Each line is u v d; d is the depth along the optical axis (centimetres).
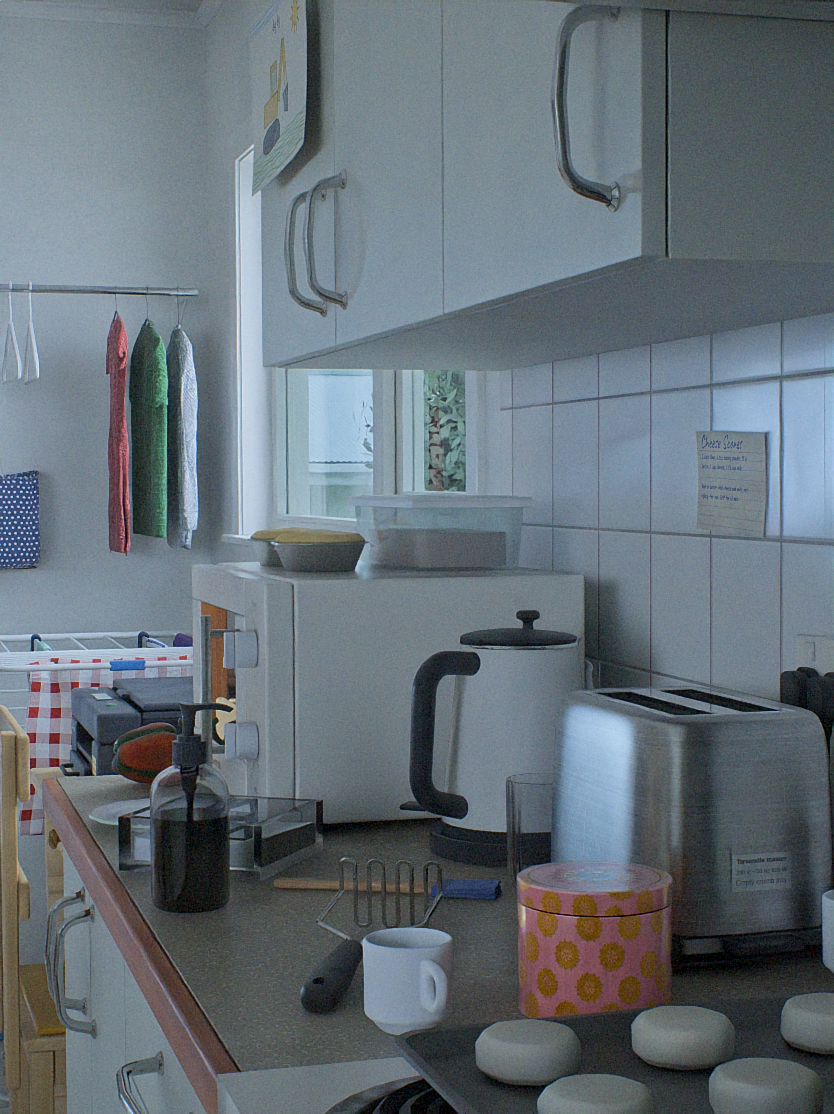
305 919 160.0
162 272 465.1
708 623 190.2
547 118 139.8
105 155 460.0
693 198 124.0
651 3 120.5
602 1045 117.4
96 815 201.8
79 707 334.3
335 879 171.5
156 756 228.5
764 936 142.3
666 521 199.7
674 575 198.0
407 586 198.4
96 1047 205.0
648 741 143.5
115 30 459.5
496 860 180.7
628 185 125.2
